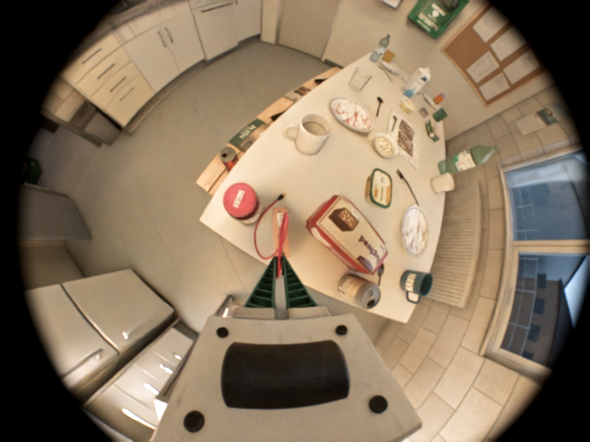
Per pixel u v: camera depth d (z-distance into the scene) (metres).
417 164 0.484
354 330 0.058
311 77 1.319
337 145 0.412
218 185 0.598
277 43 1.282
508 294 0.373
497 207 0.610
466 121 0.992
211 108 1.030
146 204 0.838
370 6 0.479
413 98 0.610
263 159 0.361
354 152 0.423
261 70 1.187
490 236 0.622
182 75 0.879
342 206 0.294
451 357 0.465
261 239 0.344
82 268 0.510
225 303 0.813
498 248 0.527
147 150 0.849
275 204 0.358
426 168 0.515
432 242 0.479
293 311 0.081
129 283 0.596
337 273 0.375
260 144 0.362
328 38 1.019
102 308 0.294
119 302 0.419
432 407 0.313
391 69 0.615
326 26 0.880
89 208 0.600
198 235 0.948
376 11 0.507
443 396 0.319
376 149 0.425
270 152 0.366
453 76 0.684
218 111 1.045
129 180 0.786
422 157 0.518
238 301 0.968
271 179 0.361
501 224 0.548
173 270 0.865
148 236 0.826
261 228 0.346
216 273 0.954
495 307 0.392
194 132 0.982
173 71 0.725
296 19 0.861
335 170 0.401
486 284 0.524
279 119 0.381
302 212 0.370
